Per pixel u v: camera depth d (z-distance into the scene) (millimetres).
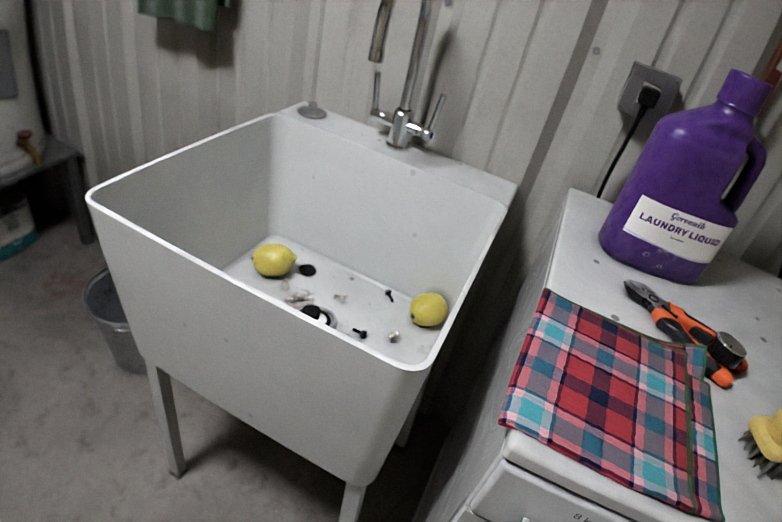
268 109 1118
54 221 1768
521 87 857
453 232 929
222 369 673
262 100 1117
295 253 1092
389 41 912
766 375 502
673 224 576
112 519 996
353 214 1008
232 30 1046
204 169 819
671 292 603
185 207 807
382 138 979
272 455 1236
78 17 1230
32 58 1441
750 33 652
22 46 1210
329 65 992
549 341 461
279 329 545
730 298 629
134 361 1288
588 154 863
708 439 399
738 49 672
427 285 1015
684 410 421
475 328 1223
